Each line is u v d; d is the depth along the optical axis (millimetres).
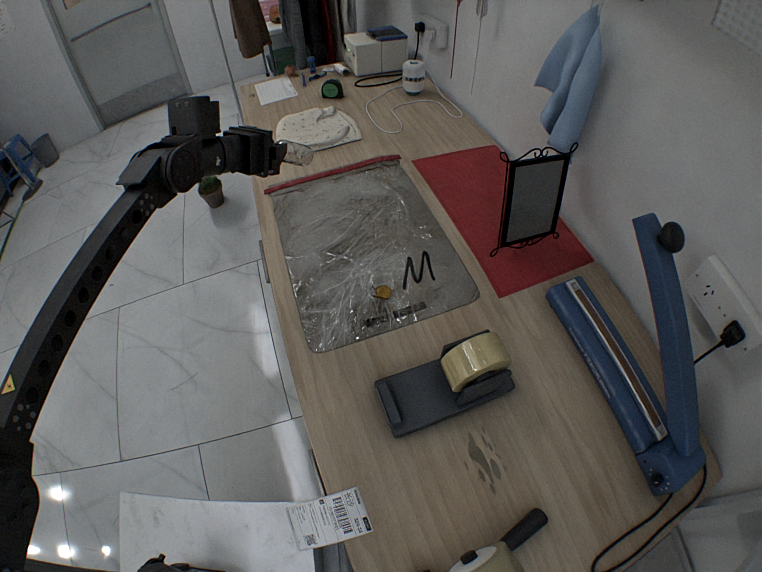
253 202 1942
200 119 404
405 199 844
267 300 1578
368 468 521
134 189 342
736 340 385
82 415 1240
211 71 2772
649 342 617
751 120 304
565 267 726
